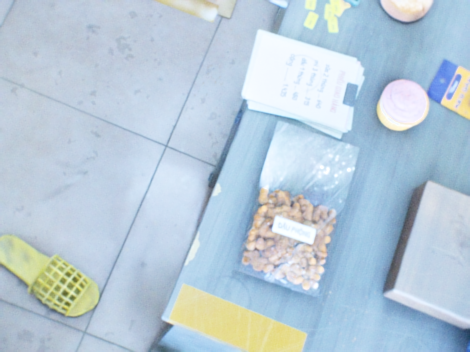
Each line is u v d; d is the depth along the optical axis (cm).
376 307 92.8
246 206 93.6
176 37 181.6
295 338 90.1
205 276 90.4
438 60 103.6
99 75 175.9
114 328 161.0
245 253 89.6
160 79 178.1
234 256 91.7
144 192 170.1
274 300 91.0
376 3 104.4
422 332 92.9
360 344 91.2
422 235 91.8
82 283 159.4
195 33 182.7
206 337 94.8
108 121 173.2
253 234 90.2
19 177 166.5
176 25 182.5
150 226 168.2
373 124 99.4
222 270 90.9
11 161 167.2
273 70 98.5
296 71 99.0
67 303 159.1
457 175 99.3
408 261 90.6
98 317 161.1
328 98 98.7
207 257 91.1
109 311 161.8
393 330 92.3
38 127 170.2
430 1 103.4
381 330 92.1
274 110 97.3
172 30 182.0
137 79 177.1
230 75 181.2
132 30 180.3
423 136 100.1
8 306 158.9
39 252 161.3
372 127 99.3
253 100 96.9
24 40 175.3
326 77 99.5
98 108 173.7
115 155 171.3
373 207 96.3
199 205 171.3
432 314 92.6
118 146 172.0
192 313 88.9
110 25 179.7
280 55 99.3
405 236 93.1
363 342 91.3
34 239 163.4
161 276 165.6
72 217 166.0
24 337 157.8
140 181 170.6
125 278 164.2
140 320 162.3
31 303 159.8
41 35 176.3
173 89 177.9
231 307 89.9
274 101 97.3
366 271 93.8
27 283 159.2
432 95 101.7
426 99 98.0
